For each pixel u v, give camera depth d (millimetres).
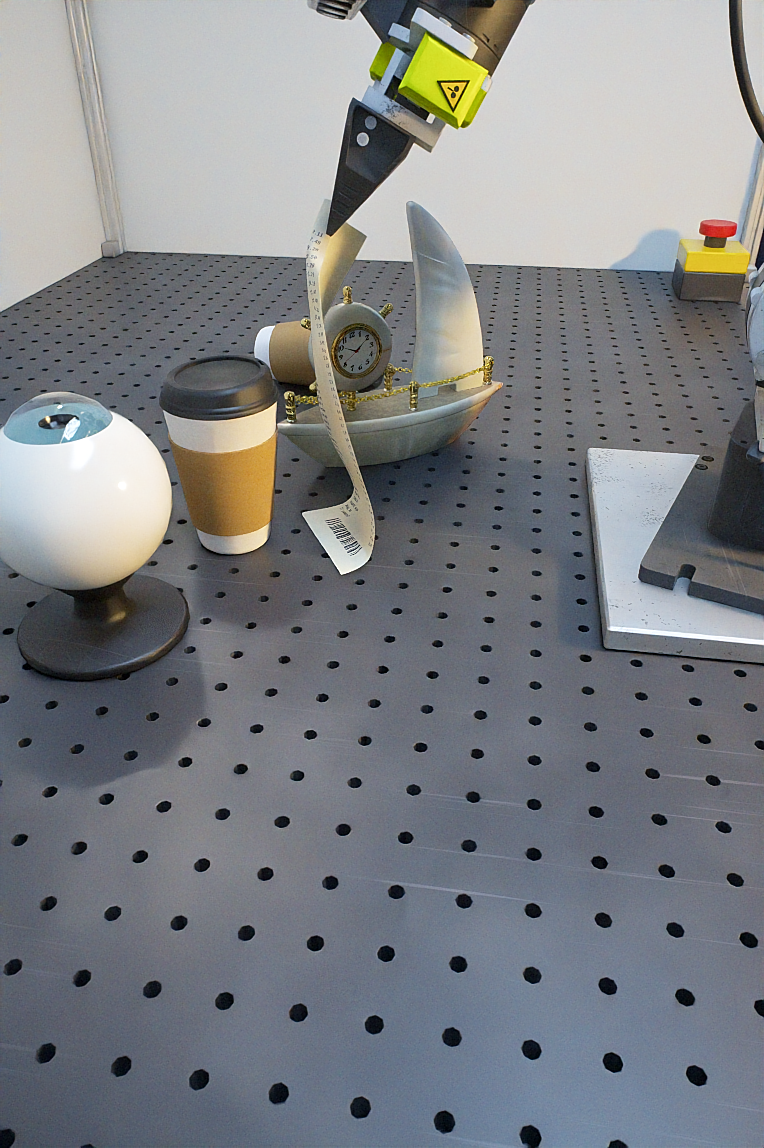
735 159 993
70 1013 272
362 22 975
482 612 456
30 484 355
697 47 938
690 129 983
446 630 443
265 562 498
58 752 369
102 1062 259
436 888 311
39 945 292
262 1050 262
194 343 836
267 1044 264
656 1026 268
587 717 388
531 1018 271
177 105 1056
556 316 911
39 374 763
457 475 593
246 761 365
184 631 437
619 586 451
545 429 660
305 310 930
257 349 717
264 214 1113
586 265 1085
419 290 563
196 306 944
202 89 1041
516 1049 262
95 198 1108
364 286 1014
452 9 370
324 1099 250
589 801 346
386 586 477
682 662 421
